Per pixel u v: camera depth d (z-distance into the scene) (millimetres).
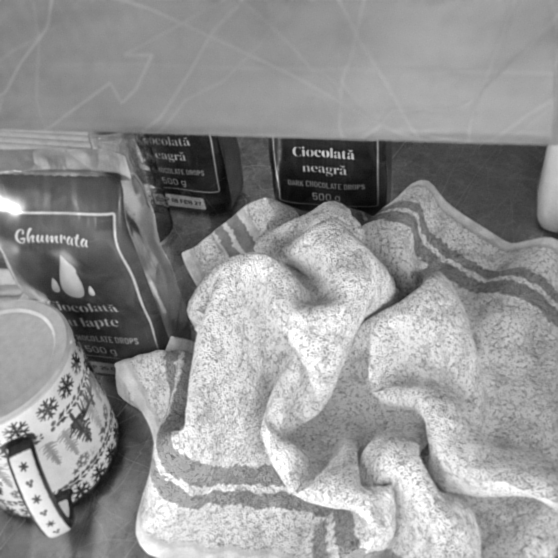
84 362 363
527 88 61
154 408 403
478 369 379
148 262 378
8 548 369
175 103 72
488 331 421
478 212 517
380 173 478
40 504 323
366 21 60
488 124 64
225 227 516
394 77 63
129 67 70
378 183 484
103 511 377
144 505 351
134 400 417
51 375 330
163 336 409
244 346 370
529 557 298
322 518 352
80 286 379
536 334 416
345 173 480
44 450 340
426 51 61
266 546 343
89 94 74
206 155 517
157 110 73
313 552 313
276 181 511
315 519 352
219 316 363
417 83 63
